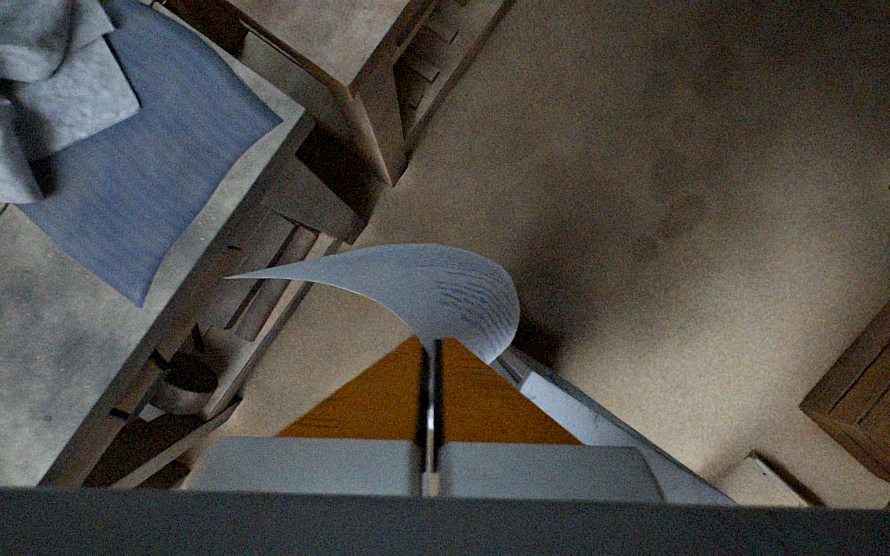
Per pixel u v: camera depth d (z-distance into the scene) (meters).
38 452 0.421
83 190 0.419
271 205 0.595
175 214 0.422
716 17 1.298
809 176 1.311
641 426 1.304
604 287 1.296
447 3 1.055
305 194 0.682
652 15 1.292
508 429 0.071
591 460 0.059
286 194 0.617
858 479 1.325
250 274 0.200
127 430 1.058
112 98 0.415
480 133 1.280
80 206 0.419
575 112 1.288
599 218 1.294
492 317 0.190
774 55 1.304
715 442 1.311
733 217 1.306
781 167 1.309
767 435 1.315
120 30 0.418
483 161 1.282
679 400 1.306
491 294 0.192
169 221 0.421
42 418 0.421
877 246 1.320
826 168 1.313
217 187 0.423
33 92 0.412
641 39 1.292
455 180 1.280
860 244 1.318
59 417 0.421
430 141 1.276
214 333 1.047
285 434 0.068
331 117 1.049
